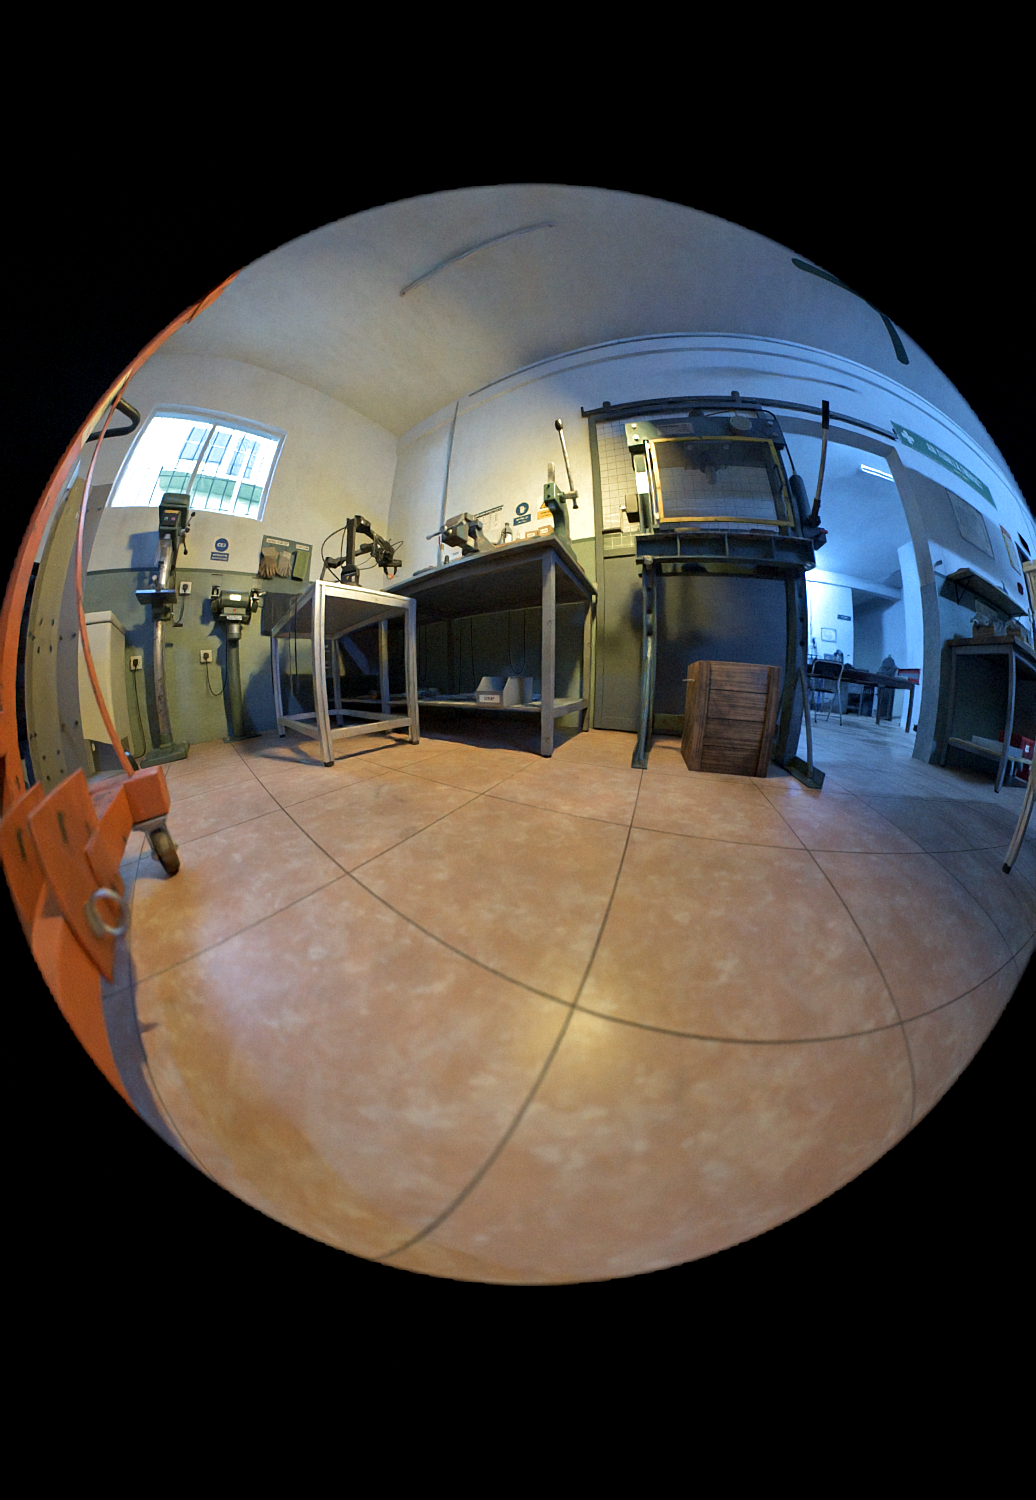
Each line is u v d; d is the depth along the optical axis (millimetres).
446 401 1614
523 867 426
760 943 225
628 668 1540
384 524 2268
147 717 768
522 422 1466
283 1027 115
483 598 1582
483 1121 87
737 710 790
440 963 242
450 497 1896
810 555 641
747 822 517
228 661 1198
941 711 585
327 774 810
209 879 253
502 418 1520
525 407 1415
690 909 309
